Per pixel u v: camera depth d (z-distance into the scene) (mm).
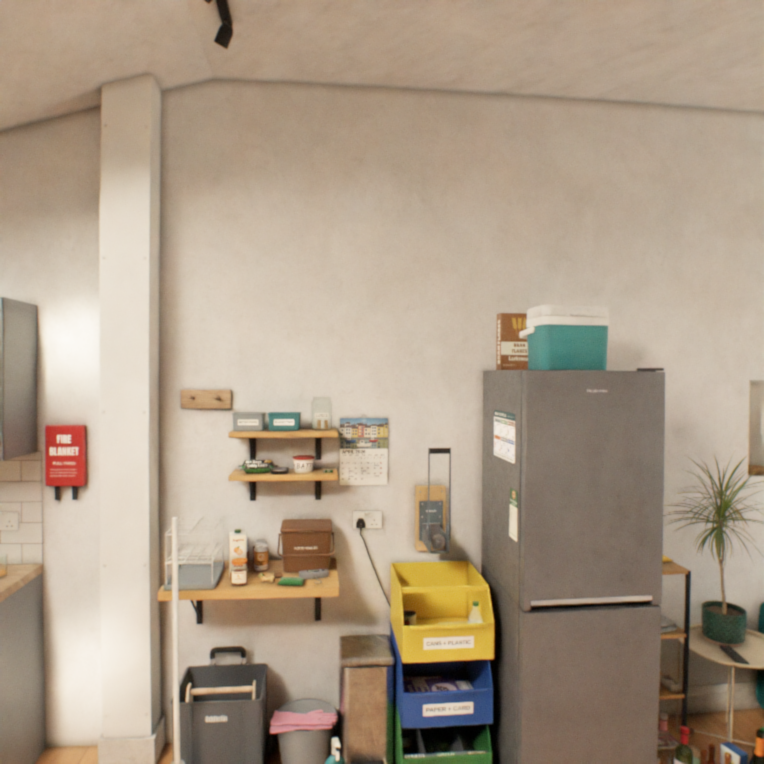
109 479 2680
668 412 3142
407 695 2534
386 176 2974
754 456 3456
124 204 2673
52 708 2835
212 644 2911
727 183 3164
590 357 2535
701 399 3161
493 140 3029
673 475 3149
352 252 2961
